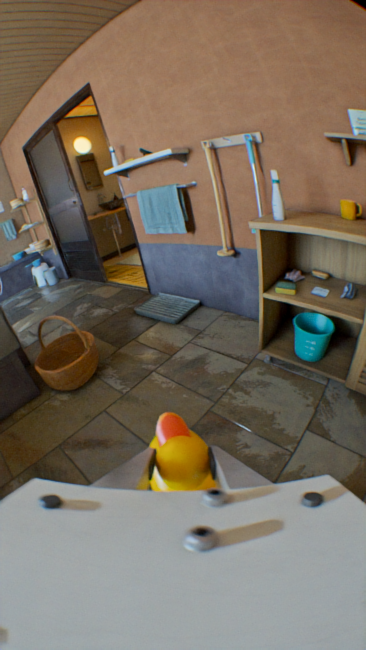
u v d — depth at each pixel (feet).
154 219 5.407
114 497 0.206
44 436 4.159
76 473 3.416
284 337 4.145
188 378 4.447
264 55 1.504
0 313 4.025
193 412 3.819
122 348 5.738
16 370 4.653
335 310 2.665
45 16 1.395
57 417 4.474
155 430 3.735
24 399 4.943
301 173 2.763
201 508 0.177
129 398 4.430
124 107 4.056
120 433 3.852
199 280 6.006
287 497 0.165
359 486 1.953
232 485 0.302
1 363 4.411
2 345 4.218
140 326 6.327
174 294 6.995
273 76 1.767
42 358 5.261
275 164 2.992
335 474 2.244
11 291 12.232
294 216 2.815
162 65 2.705
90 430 4.043
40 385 5.402
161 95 3.324
